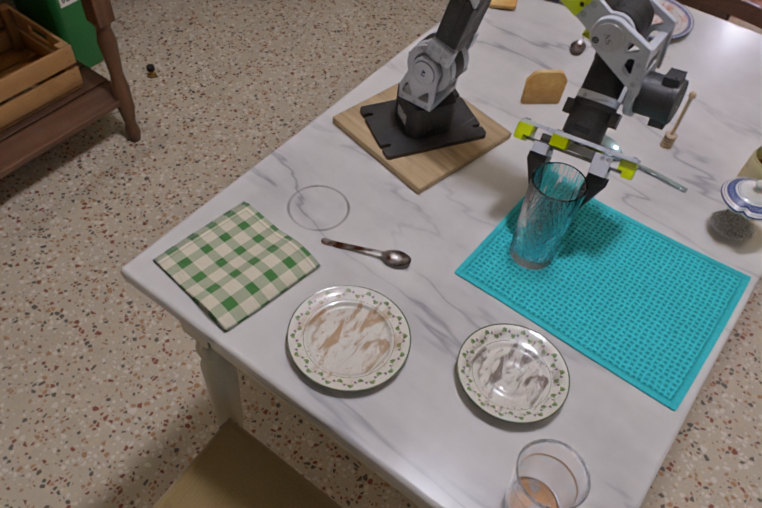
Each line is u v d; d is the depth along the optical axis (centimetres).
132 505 152.7
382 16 273.2
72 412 165.2
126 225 201.1
